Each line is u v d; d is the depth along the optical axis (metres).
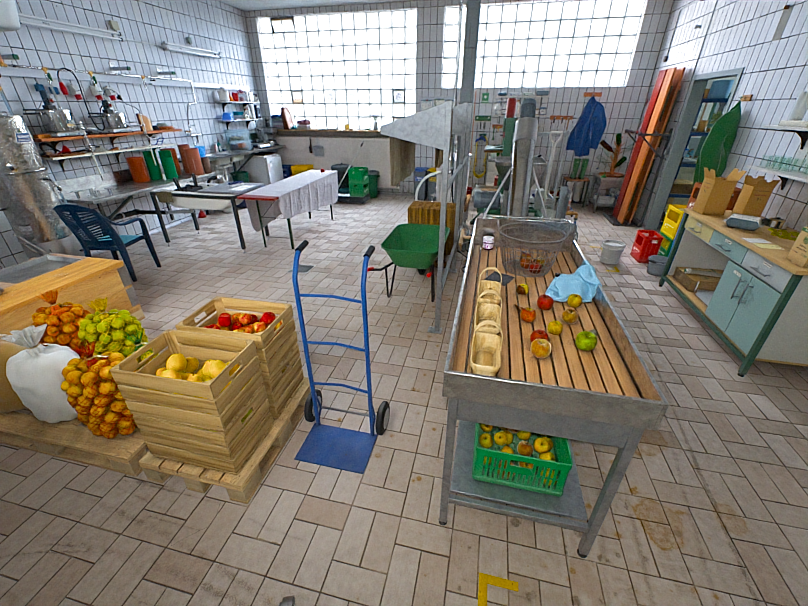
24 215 3.708
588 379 1.345
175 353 1.921
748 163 3.630
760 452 2.067
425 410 2.354
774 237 2.795
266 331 1.880
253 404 1.842
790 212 3.063
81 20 4.412
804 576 1.522
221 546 1.627
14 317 2.426
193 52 5.948
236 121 7.229
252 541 1.646
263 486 1.884
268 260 4.648
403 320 3.343
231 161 6.579
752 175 3.556
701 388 2.535
